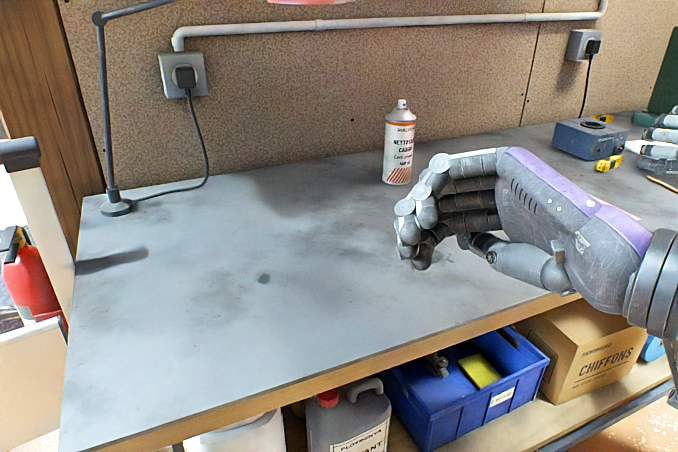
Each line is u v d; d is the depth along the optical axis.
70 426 0.476
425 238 0.535
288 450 1.153
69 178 0.935
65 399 0.506
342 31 1.030
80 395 0.511
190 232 0.832
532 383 1.234
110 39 0.850
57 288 0.728
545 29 1.266
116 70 0.879
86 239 0.809
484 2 1.145
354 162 1.133
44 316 1.066
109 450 0.472
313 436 0.977
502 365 1.375
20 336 0.728
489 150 0.445
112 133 0.930
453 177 0.464
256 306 0.651
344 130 1.153
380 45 1.084
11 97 0.826
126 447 0.480
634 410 1.303
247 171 1.082
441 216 0.551
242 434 0.821
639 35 1.434
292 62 1.016
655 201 0.951
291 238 0.815
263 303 0.657
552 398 1.274
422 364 1.403
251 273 0.721
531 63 1.303
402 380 1.146
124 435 0.468
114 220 0.871
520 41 1.250
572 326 1.212
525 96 1.357
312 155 1.149
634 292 0.342
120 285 0.692
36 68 0.822
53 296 1.078
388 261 0.752
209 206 0.923
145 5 0.701
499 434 1.193
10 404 0.765
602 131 1.137
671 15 1.454
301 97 1.064
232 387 0.524
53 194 0.936
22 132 0.860
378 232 0.834
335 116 1.124
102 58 0.750
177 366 0.551
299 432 1.199
